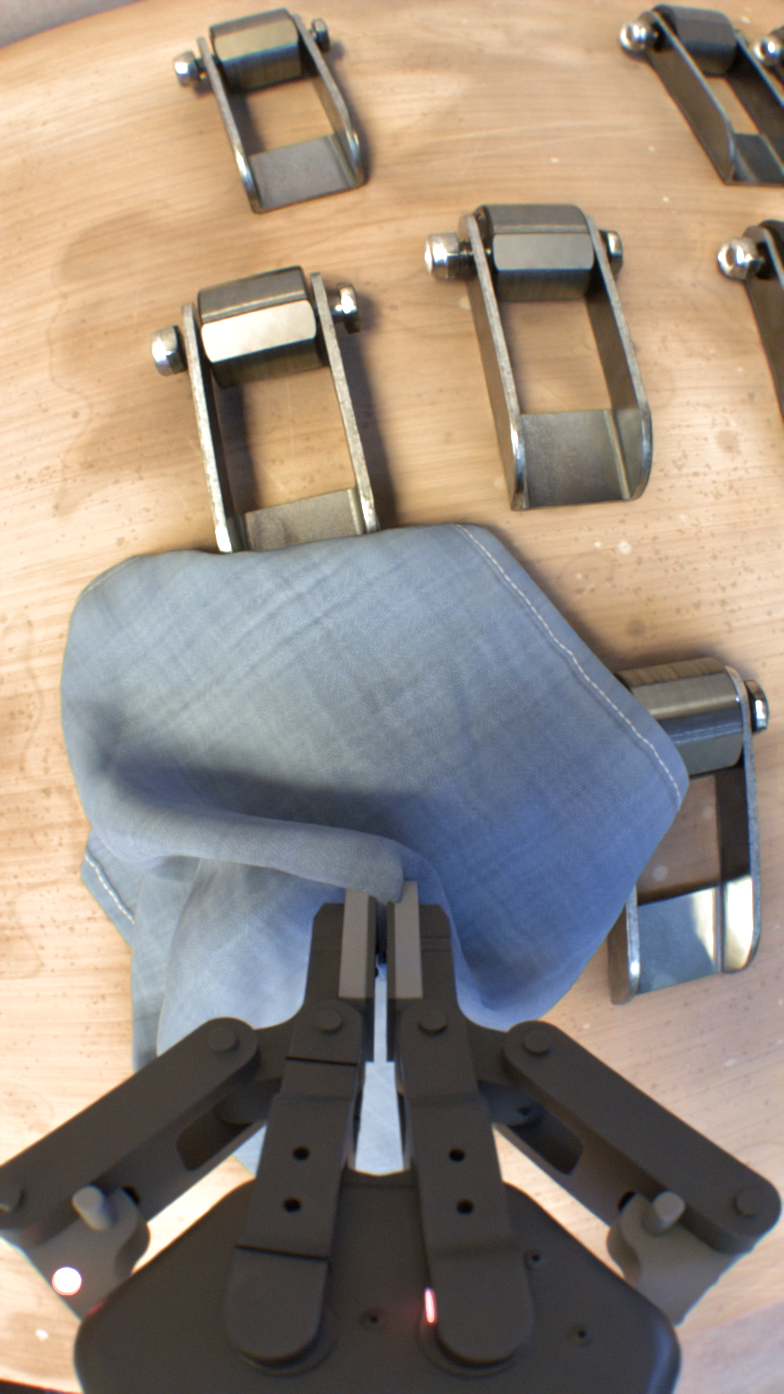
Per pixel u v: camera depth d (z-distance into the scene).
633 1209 0.082
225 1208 0.080
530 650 0.196
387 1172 0.194
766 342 0.231
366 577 0.194
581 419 0.231
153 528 0.232
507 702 0.190
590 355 0.237
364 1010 0.122
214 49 0.231
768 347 0.231
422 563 0.198
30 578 0.231
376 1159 0.192
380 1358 0.059
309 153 0.240
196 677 0.204
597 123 0.247
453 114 0.246
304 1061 0.106
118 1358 0.055
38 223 0.242
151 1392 0.051
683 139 0.247
